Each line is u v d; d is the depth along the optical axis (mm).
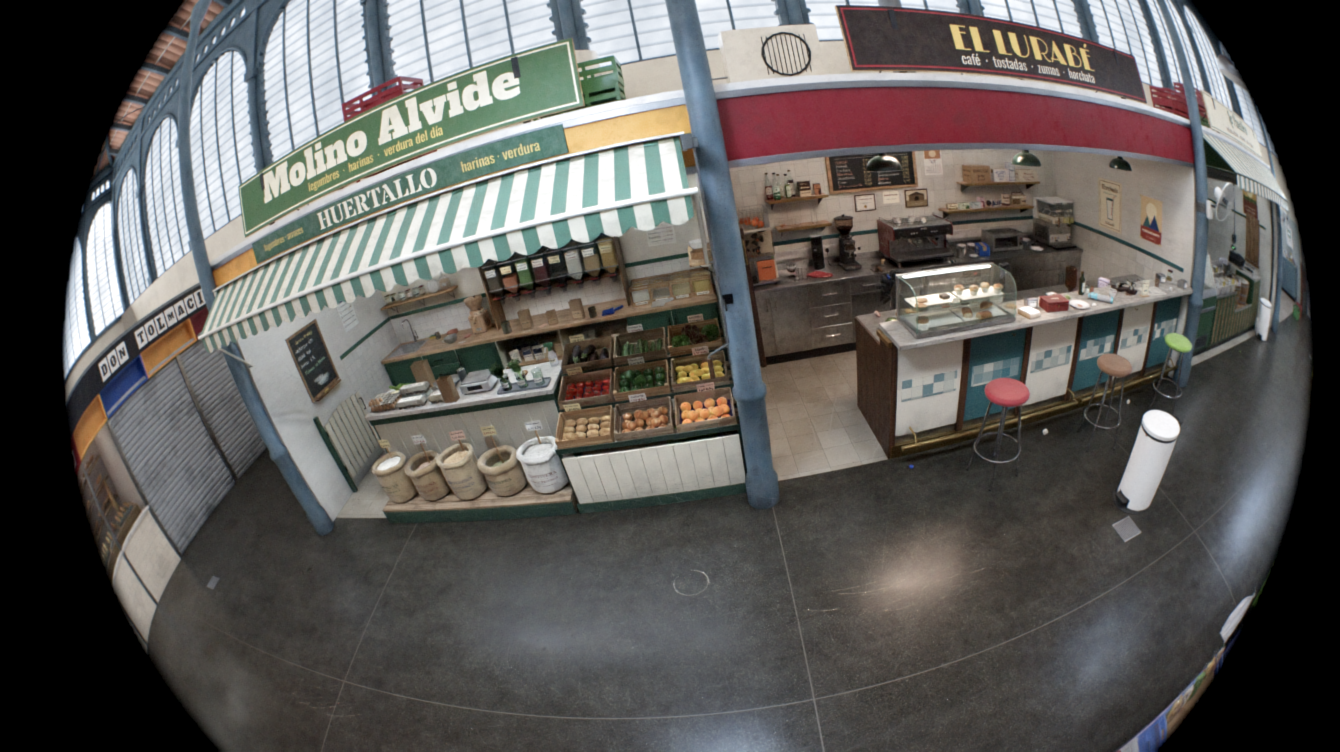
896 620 2391
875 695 1979
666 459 3569
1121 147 2492
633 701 2211
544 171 2548
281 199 2628
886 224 5058
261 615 2657
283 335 3715
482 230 2369
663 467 3600
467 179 2644
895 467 3614
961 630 2182
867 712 1896
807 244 5490
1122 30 3993
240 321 2488
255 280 2646
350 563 3380
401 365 5438
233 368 2981
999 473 3235
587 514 3763
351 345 4854
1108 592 1942
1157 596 1681
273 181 2575
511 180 2556
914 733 1691
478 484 3826
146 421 3148
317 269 2506
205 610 2496
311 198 2646
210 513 4060
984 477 3247
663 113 2550
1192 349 3092
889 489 3412
